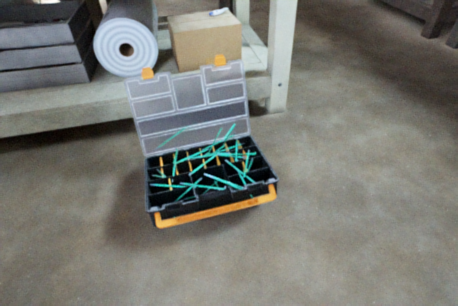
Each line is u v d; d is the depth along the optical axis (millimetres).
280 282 813
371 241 895
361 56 1851
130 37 1206
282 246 895
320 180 1088
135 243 919
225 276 831
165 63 1416
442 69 1690
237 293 795
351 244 890
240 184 1007
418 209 976
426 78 1620
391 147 1209
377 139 1249
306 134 1291
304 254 872
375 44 1982
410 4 2114
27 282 837
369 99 1481
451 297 768
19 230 969
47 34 1133
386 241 893
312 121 1359
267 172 1009
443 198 1006
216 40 1287
